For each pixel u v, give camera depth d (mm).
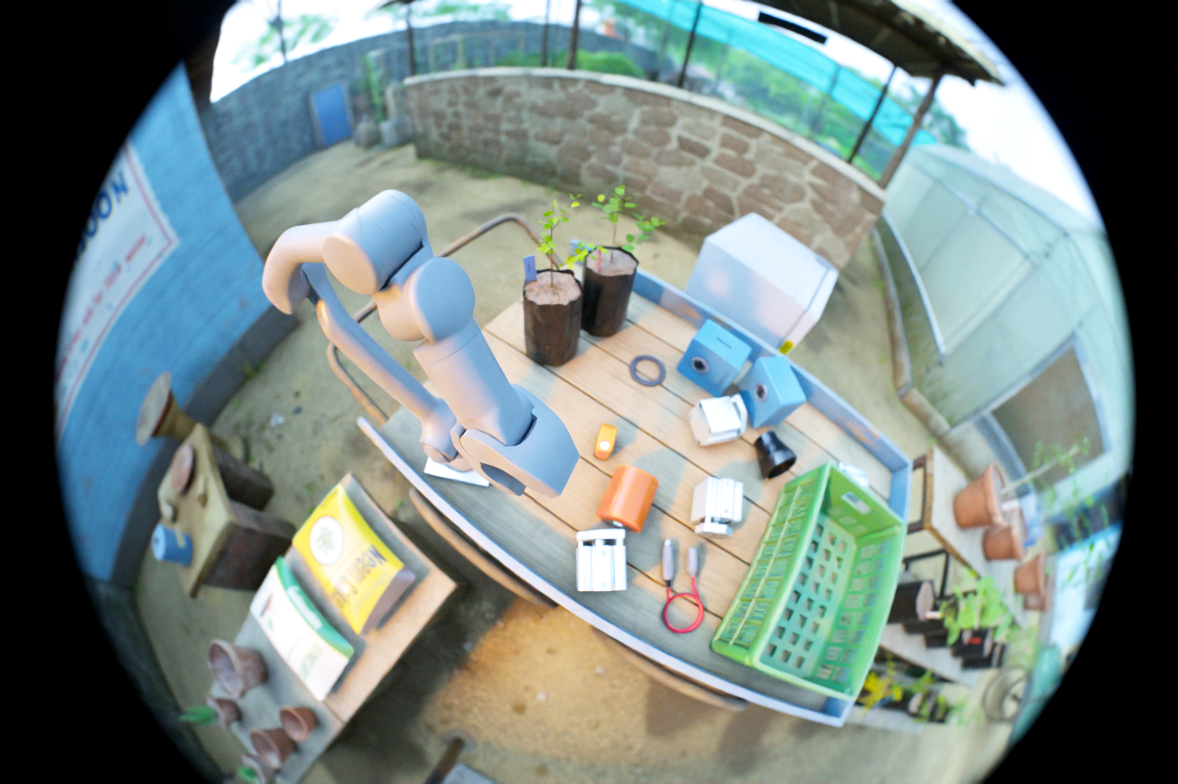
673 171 1934
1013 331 850
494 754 764
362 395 610
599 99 1703
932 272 1795
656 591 540
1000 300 860
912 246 2280
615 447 671
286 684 433
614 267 649
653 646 445
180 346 780
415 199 2479
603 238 2285
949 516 530
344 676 522
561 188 2570
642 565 562
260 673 388
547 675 990
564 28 5902
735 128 1432
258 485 1004
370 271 184
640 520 532
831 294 2452
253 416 1284
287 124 2806
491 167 2735
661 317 864
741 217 1926
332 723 420
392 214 183
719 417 642
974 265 1154
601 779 744
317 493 1184
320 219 2329
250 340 1288
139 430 439
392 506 1233
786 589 400
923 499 617
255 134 2299
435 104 2257
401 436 624
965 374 1353
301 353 1537
